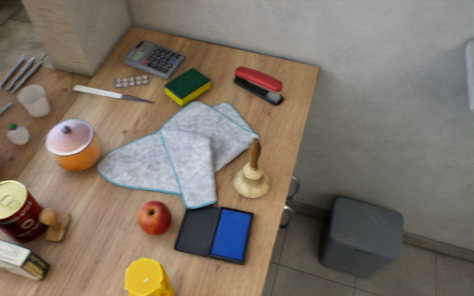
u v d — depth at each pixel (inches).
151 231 29.43
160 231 29.67
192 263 29.86
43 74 41.73
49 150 31.77
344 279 64.36
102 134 37.08
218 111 38.58
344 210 58.46
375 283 64.05
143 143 36.32
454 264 66.13
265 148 36.39
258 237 31.19
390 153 51.68
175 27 45.72
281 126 37.98
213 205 32.81
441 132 46.04
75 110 38.80
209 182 33.08
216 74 42.13
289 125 38.07
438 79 40.42
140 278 23.32
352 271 63.57
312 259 66.28
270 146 36.53
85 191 33.42
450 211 57.75
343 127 50.48
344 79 44.18
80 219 31.88
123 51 44.10
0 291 28.43
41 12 36.22
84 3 37.34
